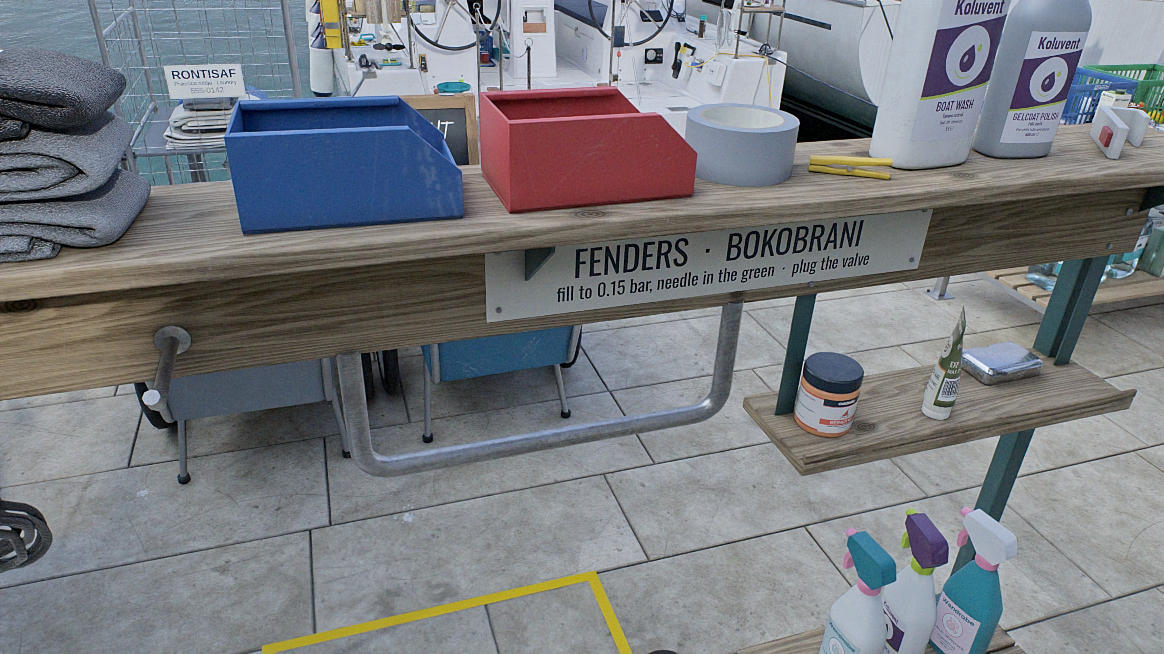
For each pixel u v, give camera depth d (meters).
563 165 0.641
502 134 0.634
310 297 0.696
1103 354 3.415
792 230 0.826
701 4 9.071
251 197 0.579
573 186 0.652
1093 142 0.900
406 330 0.741
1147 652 2.068
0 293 0.527
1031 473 2.700
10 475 2.510
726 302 0.845
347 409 0.758
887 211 0.732
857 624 1.136
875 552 1.105
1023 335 3.538
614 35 6.329
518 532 2.367
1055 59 0.782
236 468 2.577
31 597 2.098
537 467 2.631
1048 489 2.624
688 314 3.603
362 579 2.190
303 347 0.717
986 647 1.227
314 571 2.209
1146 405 3.081
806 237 0.837
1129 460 2.775
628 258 0.780
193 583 2.158
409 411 2.882
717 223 0.679
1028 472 2.698
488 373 2.552
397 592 2.154
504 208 0.659
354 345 0.732
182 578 2.172
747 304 3.708
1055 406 0.969
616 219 0.648
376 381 3.043
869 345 3.413
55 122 0.512
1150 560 2.358
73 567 2.193
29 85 0.502
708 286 0.827
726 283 0.832
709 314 3.610
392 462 0.807
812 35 7.341
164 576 2.175
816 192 0.720
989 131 0.825
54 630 2.011
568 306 0.784
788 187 0.729
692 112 0.756
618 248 0.771
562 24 8.668
